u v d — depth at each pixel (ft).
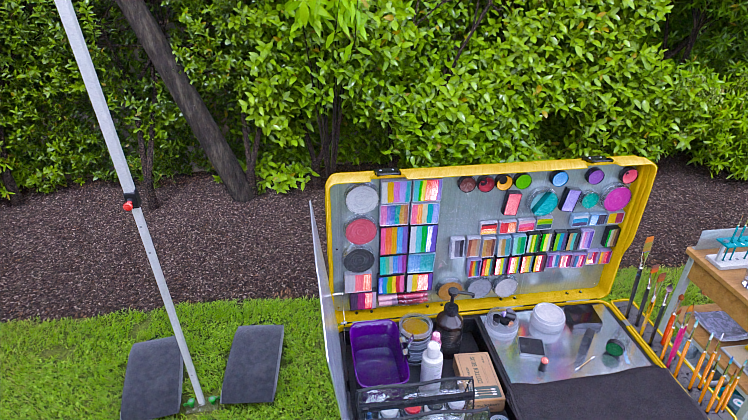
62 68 10.040
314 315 7.996
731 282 5.070
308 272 8.891
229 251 9.403
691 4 10.298
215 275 8.801
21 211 10.529
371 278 3.883
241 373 6.602
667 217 10.611
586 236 4.016
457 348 3.872
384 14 9.015
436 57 10.535
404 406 3.138
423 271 3.932
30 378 6.881
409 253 3.814
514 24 10.435
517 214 3.844
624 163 3.562
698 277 5.499
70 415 6.380
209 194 11.212
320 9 7.934
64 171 11.369
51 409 6.512
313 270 8.963
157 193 11.221
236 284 8.598
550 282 4.279
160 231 9.943
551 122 12.254
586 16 9.924
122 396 6.361
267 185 11.130
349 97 9.607
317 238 3.300
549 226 3.898
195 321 7.773
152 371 6.595
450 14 10.775
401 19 8.985
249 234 9.884
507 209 3.742
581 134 11.608
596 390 3.402
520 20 9.478
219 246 9.554
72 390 6.758
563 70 10.481
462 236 3.850
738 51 11.628
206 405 6.548
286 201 10.985
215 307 8.132
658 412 3.264
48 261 9.095
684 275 5.689
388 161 12.306
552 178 3.661
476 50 10.564
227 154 10.415
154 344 7.010
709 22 11.378
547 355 3.763
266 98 9.996
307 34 8.844
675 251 9.569
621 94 10.326
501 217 3.837
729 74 10.802
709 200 11.233
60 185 11.502
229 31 9.452
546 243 3.973
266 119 10.037
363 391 3.081
